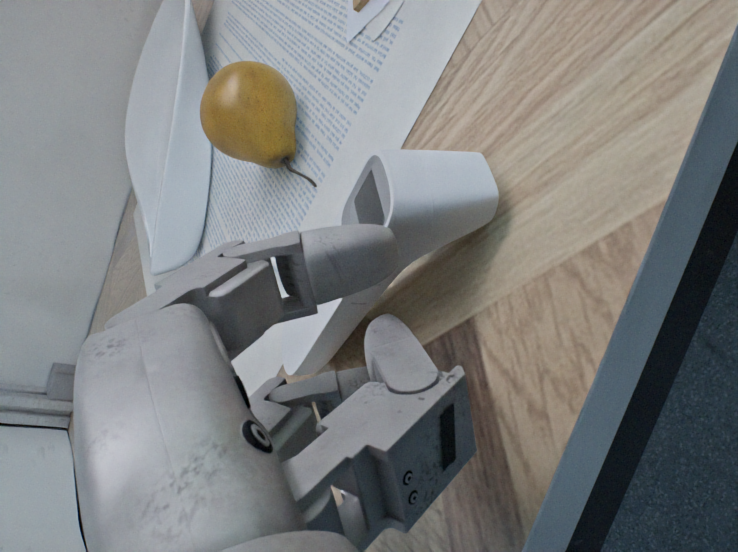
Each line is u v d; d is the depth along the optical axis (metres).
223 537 0.098
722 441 0.865
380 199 0.213
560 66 0.215
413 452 0.137
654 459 0.940
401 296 0.263
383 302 0.273
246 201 0.439
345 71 0.353
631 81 0.189
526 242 0.211
